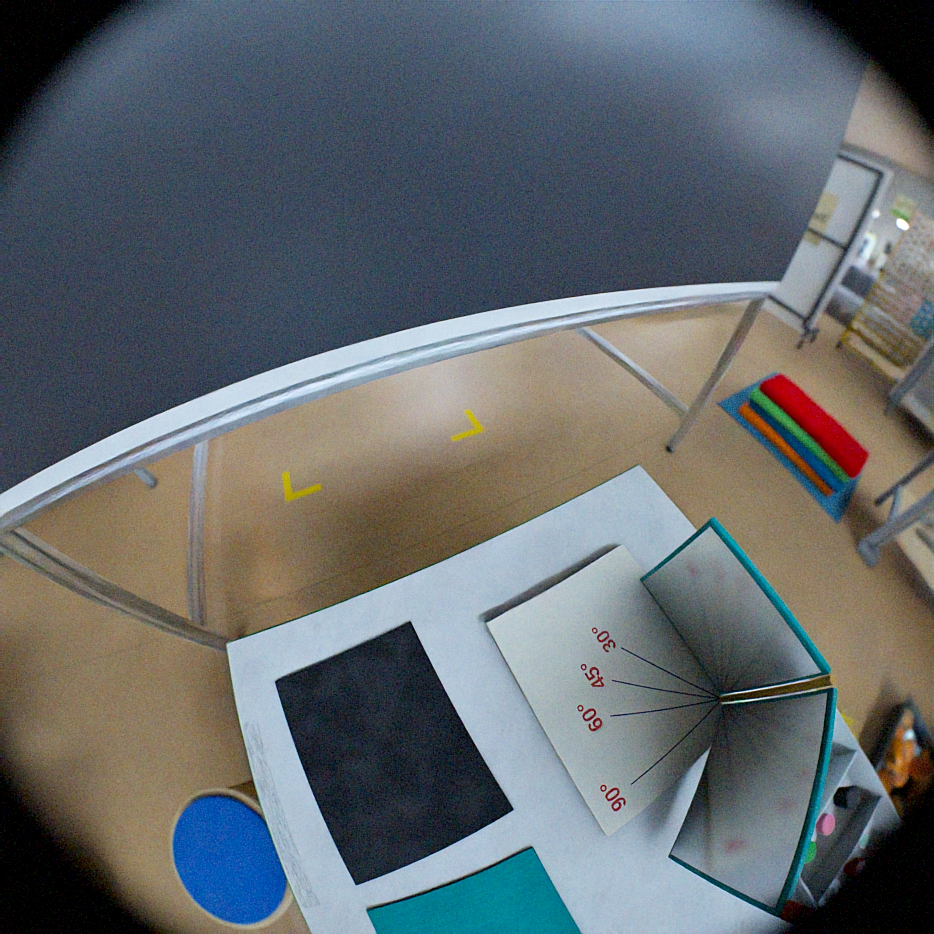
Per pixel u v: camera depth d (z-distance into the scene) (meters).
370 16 0.127
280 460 1.272
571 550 0.469
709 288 0.575
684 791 0.251
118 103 0.092
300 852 0.209
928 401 1.546
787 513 1.132
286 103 0.154
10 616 0.648
